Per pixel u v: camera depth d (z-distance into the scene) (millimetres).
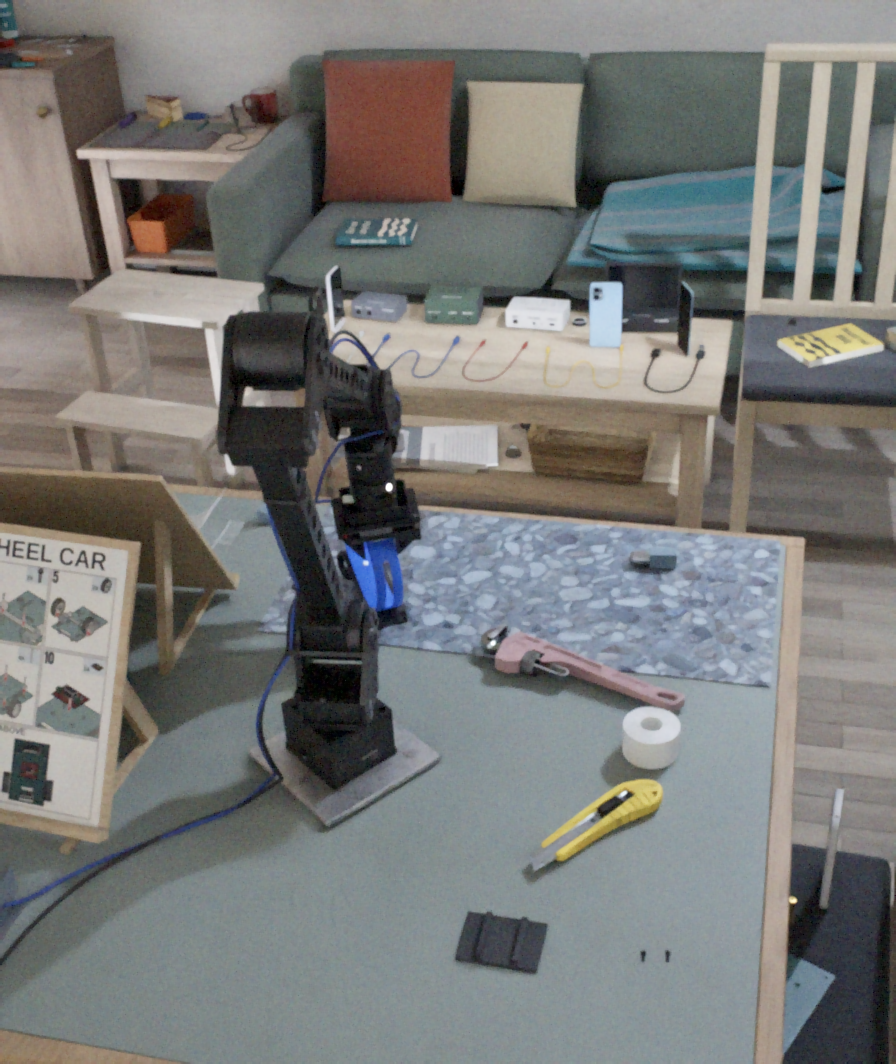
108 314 3387
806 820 2479
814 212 3109
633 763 1543
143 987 1317
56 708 1481
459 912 1376
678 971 1302
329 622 1457
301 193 4070
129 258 4448
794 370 2969
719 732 1583
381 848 1455
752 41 4030
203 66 4465
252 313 1211
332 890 1409
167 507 1634
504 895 1392
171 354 4286
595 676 1652
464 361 3176
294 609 1480
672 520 3342
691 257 3545
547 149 3883
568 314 3328
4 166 4337
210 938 1363
